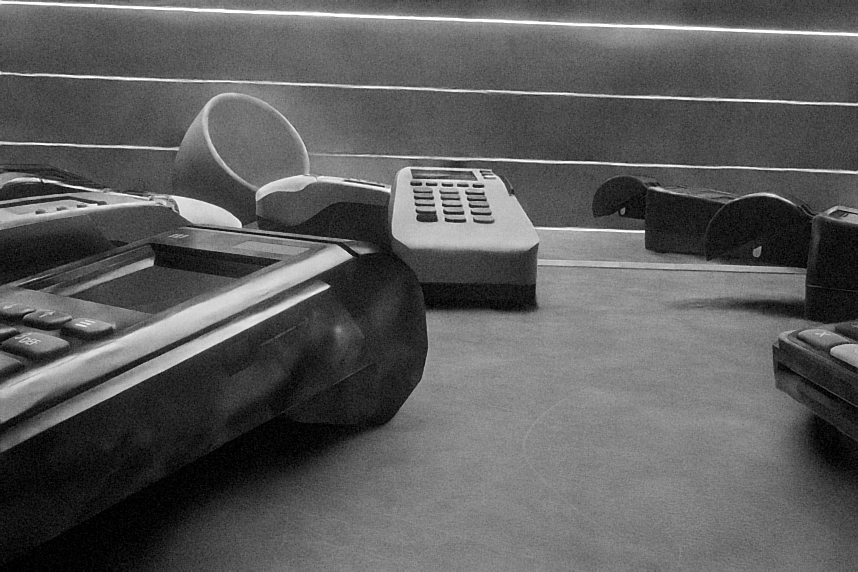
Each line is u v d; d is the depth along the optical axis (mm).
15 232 339
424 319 265
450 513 192
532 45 876
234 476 209
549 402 281
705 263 672
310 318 204
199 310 183
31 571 160
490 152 896
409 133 891
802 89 889
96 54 871
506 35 874
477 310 440
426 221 460
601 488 210
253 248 229
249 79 878
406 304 254
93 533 177
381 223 666
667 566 171
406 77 880
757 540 184
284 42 871
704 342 381
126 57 872
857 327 235
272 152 818
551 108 888
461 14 862
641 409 277
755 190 908
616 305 469
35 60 871
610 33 875
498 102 886
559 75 882
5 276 344
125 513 187
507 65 880
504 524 188
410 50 875
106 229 369
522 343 367
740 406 284
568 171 901
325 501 196
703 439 249
